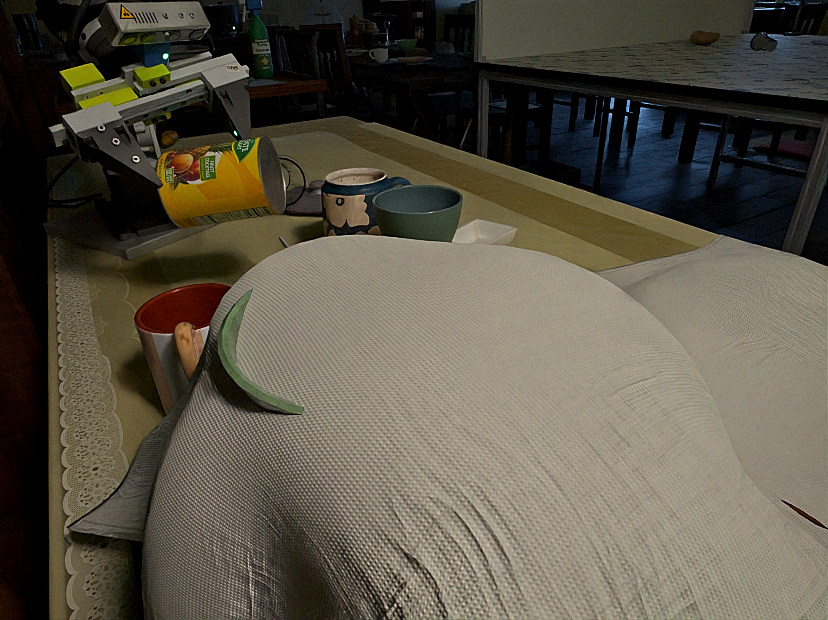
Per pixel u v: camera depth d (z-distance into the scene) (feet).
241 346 0.683
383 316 0.616
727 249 2.275
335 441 0.497
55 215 3.051
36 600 2.563
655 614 0.426
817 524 1.026
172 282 2.246
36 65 8.292
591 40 7.664
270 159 1.774
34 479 2.994
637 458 0.473
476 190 3.165
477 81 7.138
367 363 0.548
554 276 0.691
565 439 0.476
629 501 0.450
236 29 17.413
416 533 0.443
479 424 0.483
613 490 0.453
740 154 11.614
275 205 1.766
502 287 0.651
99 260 2.471
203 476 0.602
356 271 0.735
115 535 1.035
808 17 10.565
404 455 0.472
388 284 0.683
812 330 1.432
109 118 1.599
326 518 0.485
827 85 4.295
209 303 1.541
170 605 0.656
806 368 1.294
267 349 0.645
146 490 1.066
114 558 1.121
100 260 2.470
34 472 2.978
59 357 1.793
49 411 1.556
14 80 6.934
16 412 2.801
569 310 0.628
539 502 0.443
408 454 0.472
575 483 0.452
